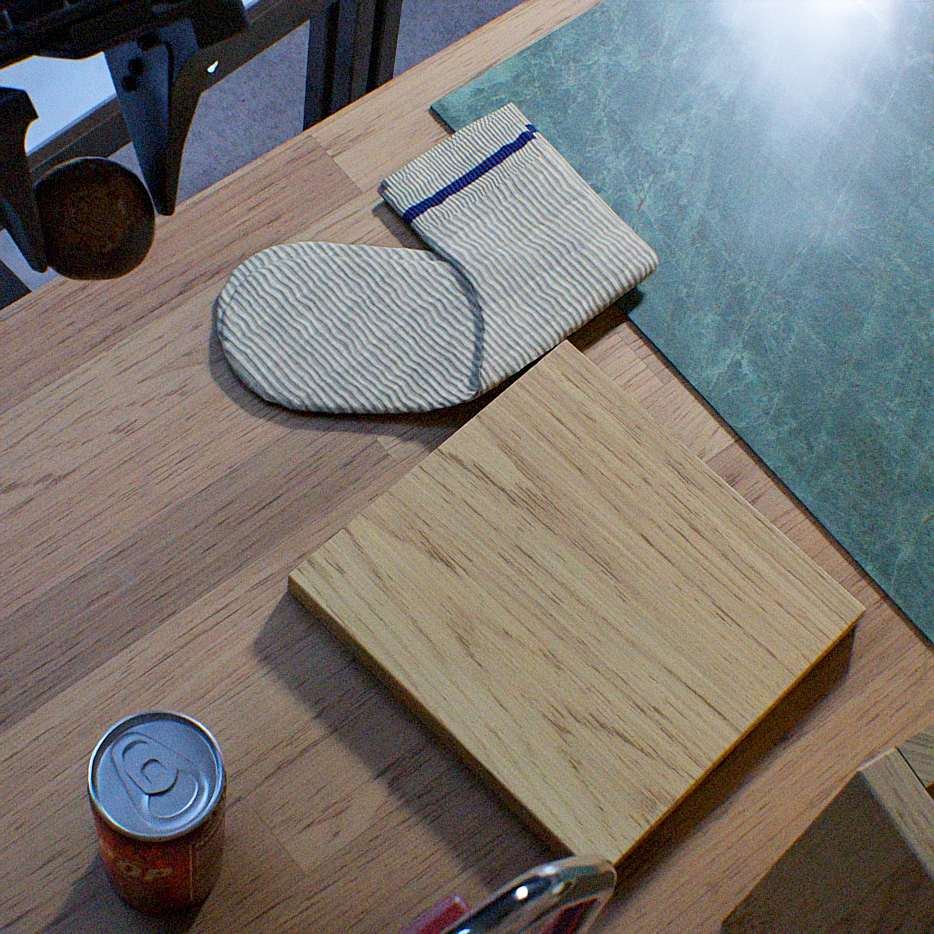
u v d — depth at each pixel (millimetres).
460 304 1037
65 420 994
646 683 946
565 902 552
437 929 866
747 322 1060
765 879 847
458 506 976
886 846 729
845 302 1072
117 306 1025
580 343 1045
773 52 1142
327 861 911
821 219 1094
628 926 912
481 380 1007
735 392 1040
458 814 927
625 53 1130
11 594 951
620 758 928
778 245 1083
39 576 956
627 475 994
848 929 793
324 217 1063
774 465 1023
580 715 936
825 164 1111
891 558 1007
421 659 939
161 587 960
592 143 1100
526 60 1120
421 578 957
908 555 1009
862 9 1163
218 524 978
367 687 949
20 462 981
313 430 1006
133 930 887
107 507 976
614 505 986
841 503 1018
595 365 1041
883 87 1139
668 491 992
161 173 760
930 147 1124
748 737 959
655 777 926
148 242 772
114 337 1017
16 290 1739
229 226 1054
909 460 1033
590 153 1097
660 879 924
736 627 964
